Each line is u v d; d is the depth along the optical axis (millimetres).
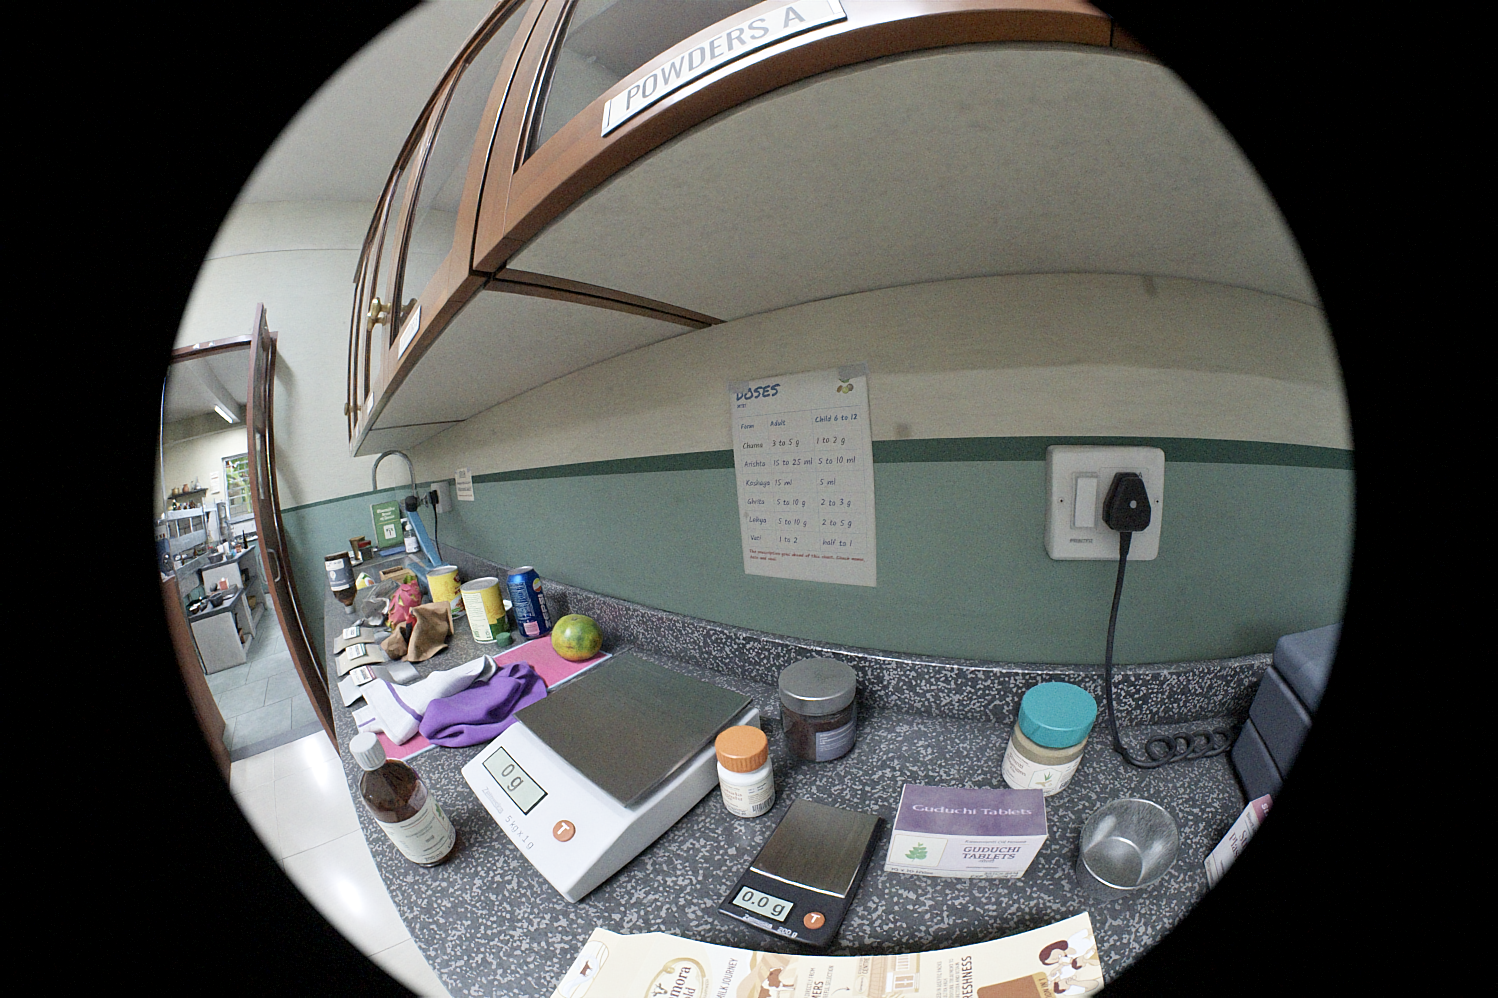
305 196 743
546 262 224
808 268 297
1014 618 335
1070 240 194
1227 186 56
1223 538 203
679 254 252
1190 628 228
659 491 542
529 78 160
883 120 117
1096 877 107
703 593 532
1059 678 297
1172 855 83
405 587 634
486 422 813
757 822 266
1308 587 121
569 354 484
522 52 171
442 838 180
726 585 509
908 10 55
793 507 440
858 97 103
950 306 321
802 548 443
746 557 483
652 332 447
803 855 213
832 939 144
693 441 497
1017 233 204
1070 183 130
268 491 941
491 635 602
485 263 203
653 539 564
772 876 196
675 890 197
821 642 444
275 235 686
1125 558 231
